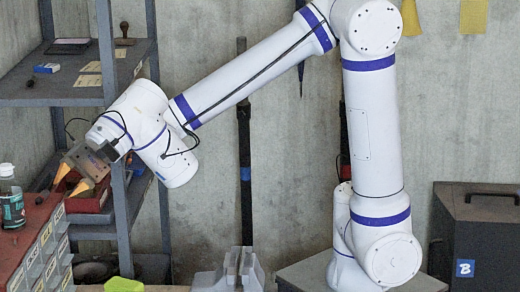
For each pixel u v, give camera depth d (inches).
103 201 91.21
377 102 81.39
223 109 85.23
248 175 121.93
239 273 78.18
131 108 76.94
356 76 80.83
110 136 75.73
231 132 130.51
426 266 137.12
